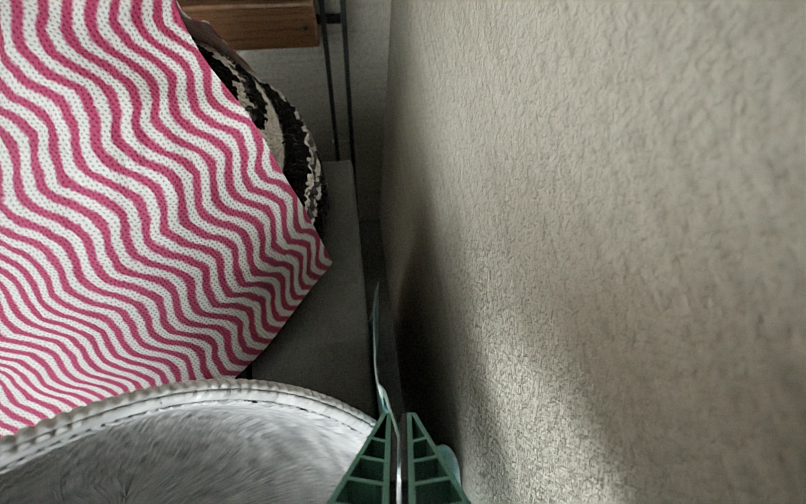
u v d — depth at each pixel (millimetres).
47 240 182
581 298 126
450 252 290
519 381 183
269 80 532
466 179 235
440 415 388
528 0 141
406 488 115
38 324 209
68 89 174
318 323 287
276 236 236
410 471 116
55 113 174
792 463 68
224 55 250
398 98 469
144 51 188
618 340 109
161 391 125
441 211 306
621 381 110
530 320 165
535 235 154
